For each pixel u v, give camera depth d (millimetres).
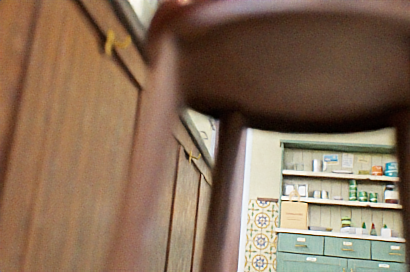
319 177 4679
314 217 4620
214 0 375
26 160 730
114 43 1033
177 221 1923
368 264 4028
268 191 4776
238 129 610
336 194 4653
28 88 725
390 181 4547
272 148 4893
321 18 348
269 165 4848
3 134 684
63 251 893
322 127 648
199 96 590
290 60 467
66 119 878
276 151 4879
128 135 1244
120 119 1175
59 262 879
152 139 387
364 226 4438
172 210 1807
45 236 820
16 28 700
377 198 4590
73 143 913
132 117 1278
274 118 646
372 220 4539
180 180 1899
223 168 599
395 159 550
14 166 697
